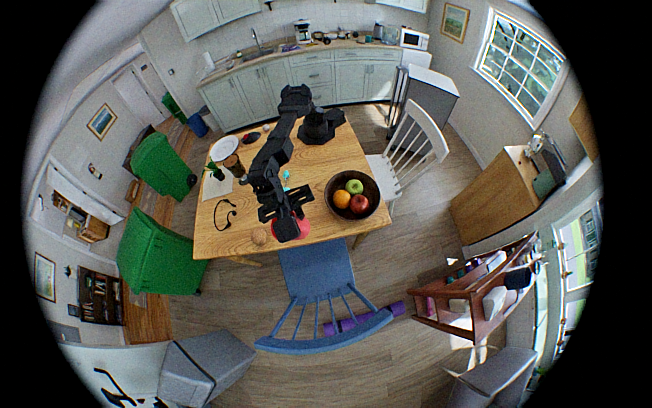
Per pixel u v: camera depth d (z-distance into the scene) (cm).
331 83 171.7
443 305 66.1
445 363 67.2
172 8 48.8
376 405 61.3
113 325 71.2
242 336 104.9
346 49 132.9
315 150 81.2
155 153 118.4
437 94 91.0
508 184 57.8
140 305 114.5
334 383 80.1
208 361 57.2
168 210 172.7
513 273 32.5
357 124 192.3
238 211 71.4
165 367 31.2
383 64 149.8
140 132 219.5
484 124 119.5
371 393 69.8
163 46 96.7
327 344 34.3
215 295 122.6
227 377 55.3
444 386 52.8
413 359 79.0
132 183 195.7
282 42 153.5
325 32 141.9
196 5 61.5
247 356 84.7
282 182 75.1
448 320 60.8
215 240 66.4
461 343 72.1
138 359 41.4
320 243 90.9
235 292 123.3
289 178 75.6
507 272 37.3
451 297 54.6
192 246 106.5
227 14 87.0
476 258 95.4
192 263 107.4
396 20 124.8
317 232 63.2
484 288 39.6
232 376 62.2
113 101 127.2
